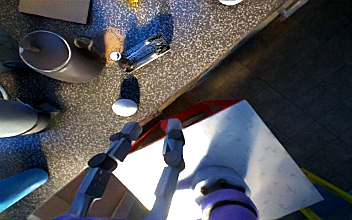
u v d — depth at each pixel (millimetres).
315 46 1067
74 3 217
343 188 1251
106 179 81
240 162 328
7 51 186
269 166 329
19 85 241
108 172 85
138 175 334
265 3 218
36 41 160
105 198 599
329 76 1101
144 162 329
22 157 261
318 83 1111
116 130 252
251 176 333
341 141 1183
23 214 280
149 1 219
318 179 1036
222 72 1101
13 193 205
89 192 66
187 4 219
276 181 335
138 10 221
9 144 257
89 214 508
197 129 316
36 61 165
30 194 273
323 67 1091
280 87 1117
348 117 1151
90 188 67
